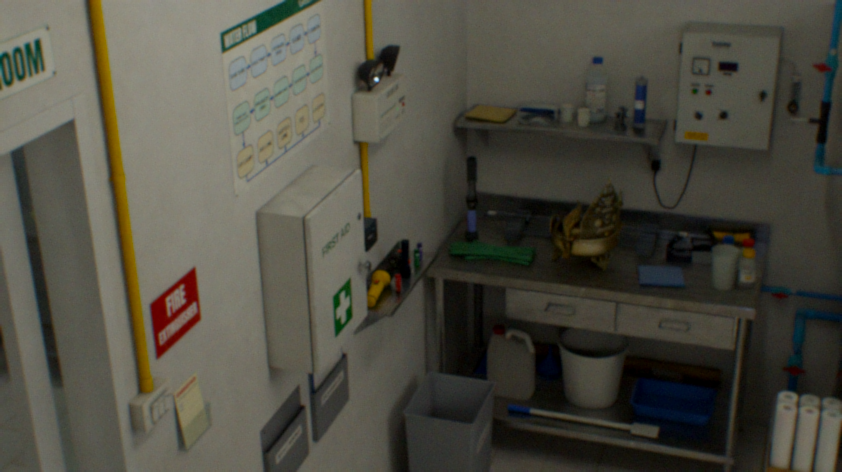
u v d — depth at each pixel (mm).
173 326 2630
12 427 4932
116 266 2386
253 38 2848
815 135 4309
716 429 4439
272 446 3241
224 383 2918
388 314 3642
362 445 3974
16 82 2012
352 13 3439
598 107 4426
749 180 4458
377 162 3791
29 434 2422
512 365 4739
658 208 4622
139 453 2561
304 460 3437
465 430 4083
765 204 4475
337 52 3365
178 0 2496
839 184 4352
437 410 4445
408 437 4180
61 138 2211
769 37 4064
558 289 4199
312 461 3550
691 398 4628
